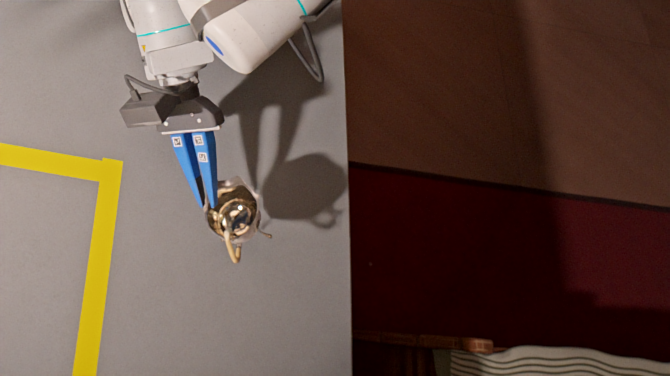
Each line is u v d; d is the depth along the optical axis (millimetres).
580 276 1985
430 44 2293
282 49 1222
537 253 1997
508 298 1917
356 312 1831
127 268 1003
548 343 1872
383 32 2282
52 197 1034
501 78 2279
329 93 1196
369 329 1815
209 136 955
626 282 2000
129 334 961
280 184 1103
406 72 2224
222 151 1113
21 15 1166
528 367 1355
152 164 1084
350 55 2217
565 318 1915
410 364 1623
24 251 991
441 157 2100
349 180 2009
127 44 1175
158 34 941
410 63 2243
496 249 1982
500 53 2327
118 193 1053
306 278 1039
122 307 977
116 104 1121
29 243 997
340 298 1033
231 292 1011
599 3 2523
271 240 1058
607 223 2084
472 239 1985
